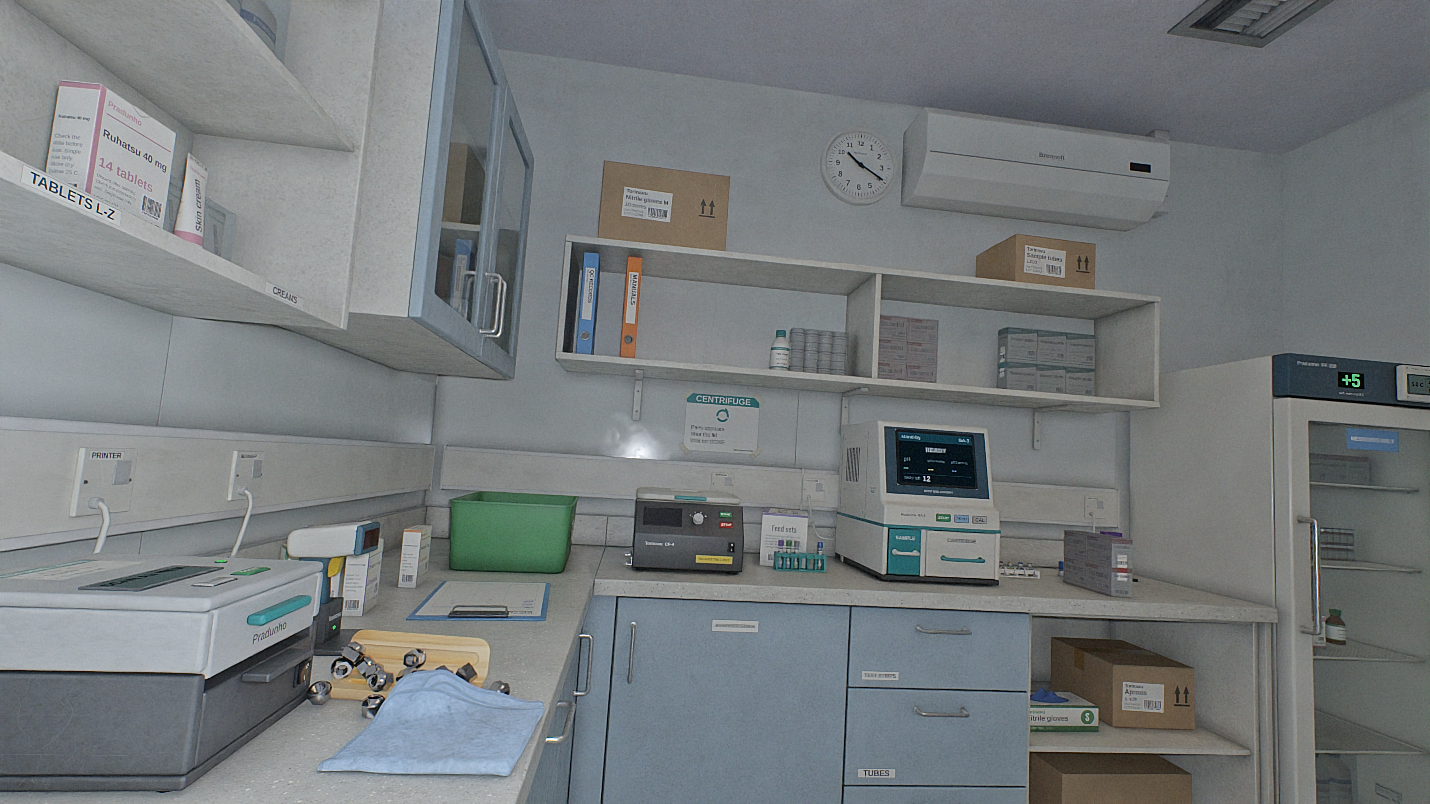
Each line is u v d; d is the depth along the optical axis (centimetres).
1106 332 234.9
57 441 70.5
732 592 157.5
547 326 216.3
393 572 146.0
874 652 162.8
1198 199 251.9
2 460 64.6
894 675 163.0
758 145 230.8
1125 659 194.7
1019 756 165.4
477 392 211.2
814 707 159.8
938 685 164.2
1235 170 255.0
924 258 235.4
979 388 203.1
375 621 105.2
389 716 67.2
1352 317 228.1
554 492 208.3
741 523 174.6
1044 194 226.0
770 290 227.1
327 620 90.4
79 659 51.4
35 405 71.5
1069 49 203.5
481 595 126.9
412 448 181.5
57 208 48.5
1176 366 244.9
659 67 226.1
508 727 66.1
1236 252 252.1
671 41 211.7
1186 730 188.2
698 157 227.7
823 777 158.7
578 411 214.8
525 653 93.4
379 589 128.3
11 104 66.0
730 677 157.8
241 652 57.9
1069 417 237.1
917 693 163.4
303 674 68.4
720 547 170.9
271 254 91.8
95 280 71.9
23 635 51.1
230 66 74.4
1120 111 235.1
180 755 51.7
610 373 213.3
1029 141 221.2
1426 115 211.1
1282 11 183.4
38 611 51.4
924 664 164.2
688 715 155.8
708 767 155.5
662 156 226.0
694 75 229.4
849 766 159.8
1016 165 220.2
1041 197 226.9
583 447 214.1
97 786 50.9
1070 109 235.7
